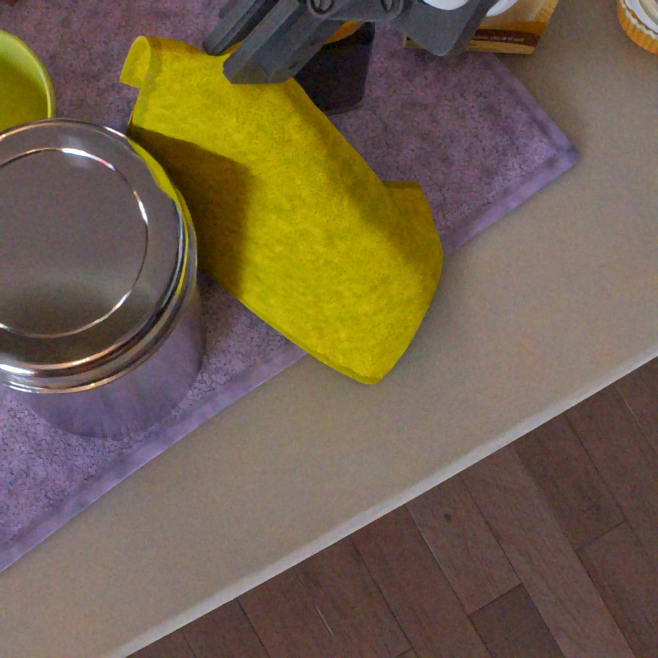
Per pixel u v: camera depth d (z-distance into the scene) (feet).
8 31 2.117
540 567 4.357
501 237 2.064
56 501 1.911
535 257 2.057
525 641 4.287
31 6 2.131
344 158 1.636
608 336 2.027
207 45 1.372
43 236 1.504
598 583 4.349
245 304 1.976
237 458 1.953
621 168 2.105
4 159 1.523
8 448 1.929
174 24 2.129
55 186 1.521
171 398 1.868
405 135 2.090
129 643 1.875
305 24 1.337
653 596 4.342
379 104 2.103
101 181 1.525
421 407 1.985
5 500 1.908
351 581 4.322
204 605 1.896
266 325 1.996
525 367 2.008
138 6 2.137
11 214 1.510
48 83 1.886
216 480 1.943
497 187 2.072
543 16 2.016
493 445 1.979
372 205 1.719
